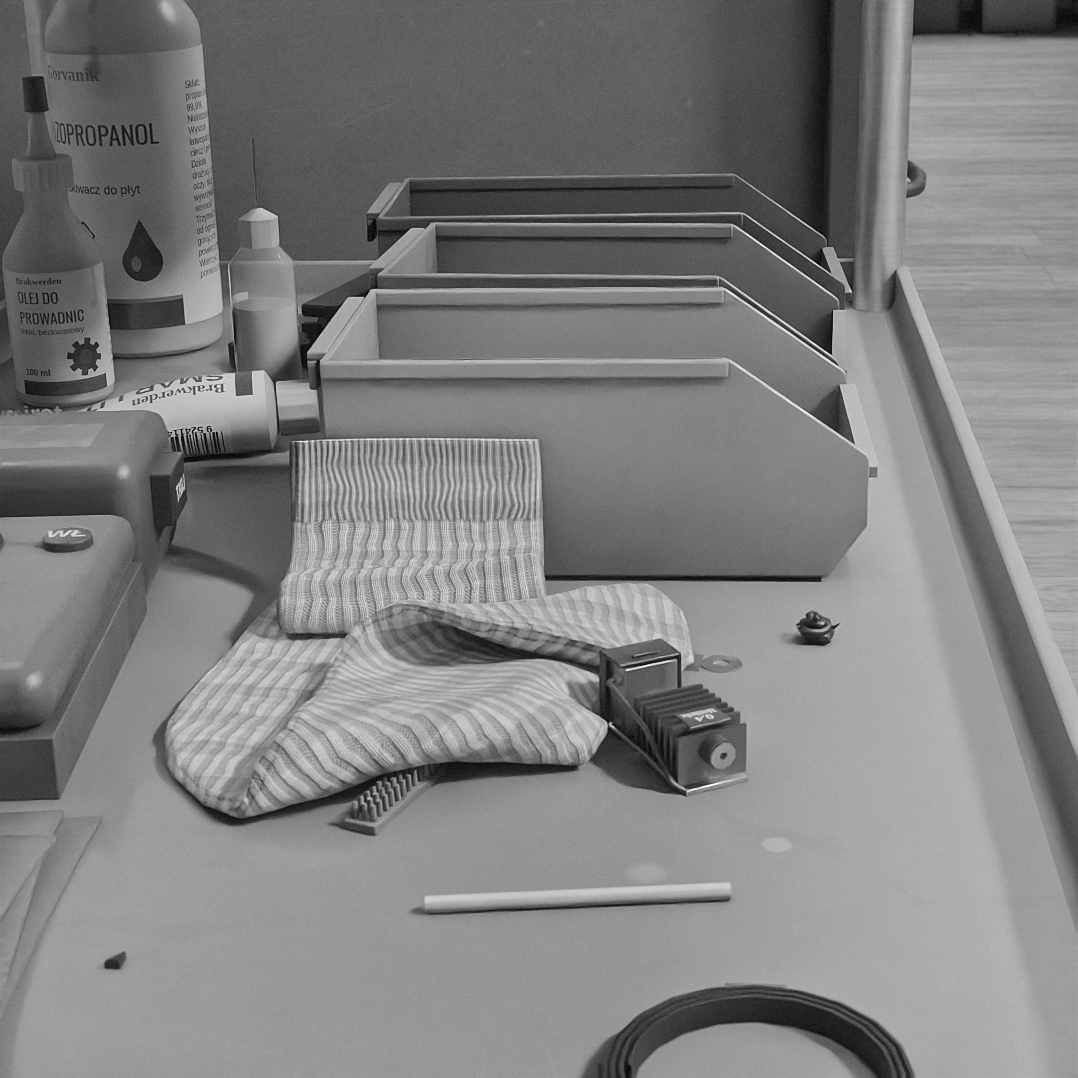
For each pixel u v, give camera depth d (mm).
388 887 463
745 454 630
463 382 629
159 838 489
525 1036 405
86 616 548
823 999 404
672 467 634
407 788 503
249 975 429
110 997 422
